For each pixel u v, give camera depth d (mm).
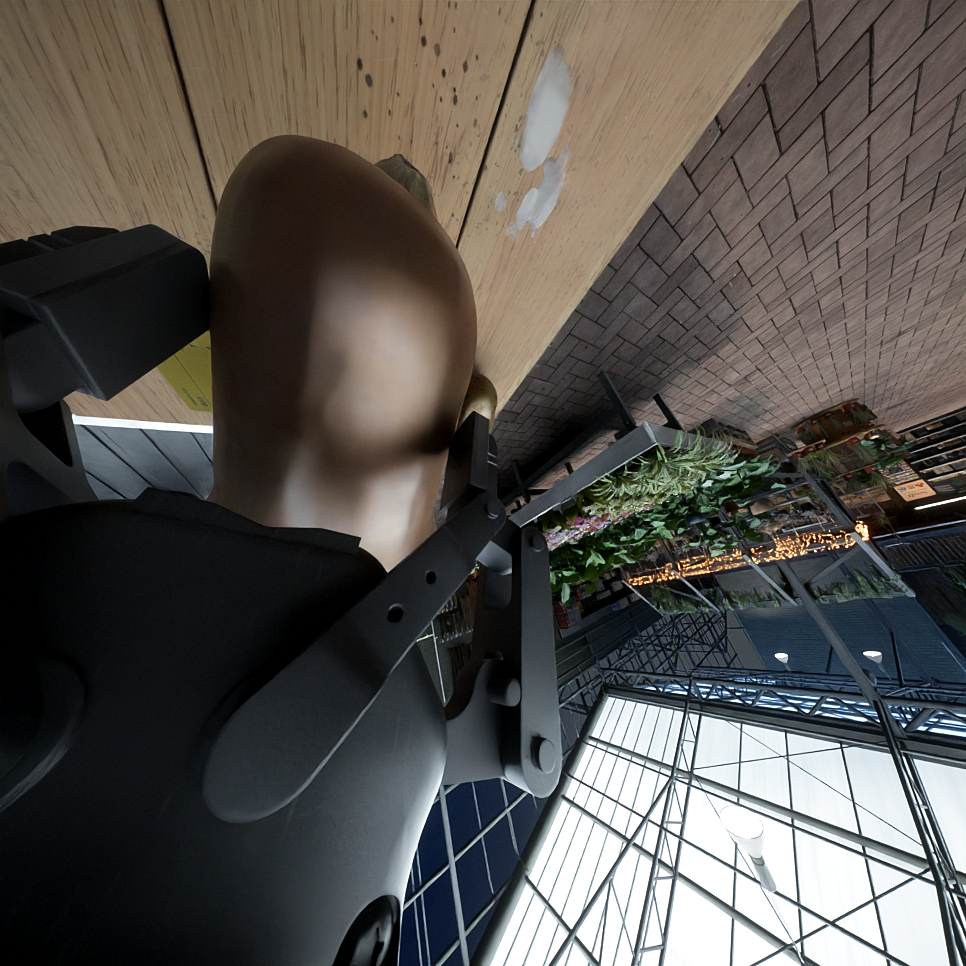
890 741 3805
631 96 170
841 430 4089
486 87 152
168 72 124
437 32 133
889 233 1383
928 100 913
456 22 132
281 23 121
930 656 7567
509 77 153
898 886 3101
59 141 132
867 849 3524
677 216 1024
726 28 157
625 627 10270
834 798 4049
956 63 846
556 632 8464
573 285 273
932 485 8957
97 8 109
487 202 197
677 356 1829
